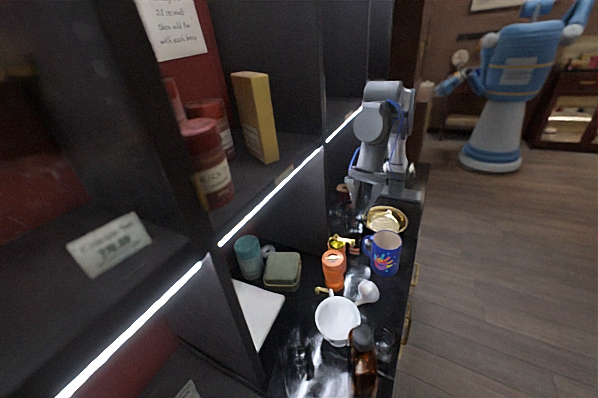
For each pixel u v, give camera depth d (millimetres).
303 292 695
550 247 1850
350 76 852
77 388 452
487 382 1205
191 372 592
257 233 884
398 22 2193
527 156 3019
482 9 3004
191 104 456
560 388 1168
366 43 782
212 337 495
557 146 3049
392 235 725
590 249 1808
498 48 2361
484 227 2077
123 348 515
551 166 2783
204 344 549
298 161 502
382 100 515
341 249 690
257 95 418
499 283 1636
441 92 2517
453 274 1722
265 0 497
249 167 478
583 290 1557
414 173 1188
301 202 723
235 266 795
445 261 1819
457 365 1271
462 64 3307
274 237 864
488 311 1489
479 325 1425
